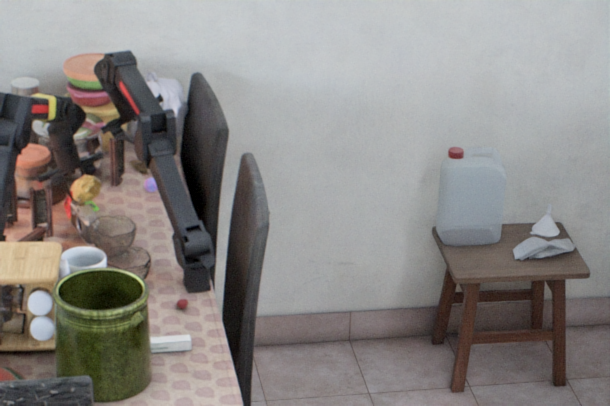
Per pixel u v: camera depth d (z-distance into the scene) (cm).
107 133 443.5
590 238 527.7
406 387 503.3
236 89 469.7
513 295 521.6
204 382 358.0
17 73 450.2
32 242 364.7
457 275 480.8
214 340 372.7
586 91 499.3
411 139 492.7
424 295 522.9
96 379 344.4
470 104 491.6
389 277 516.1
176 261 401.3
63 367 346.0
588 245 528.9
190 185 455.3
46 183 420.7
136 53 456.2
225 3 455.3
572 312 539.9
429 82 484.3
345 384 501.6
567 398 506.1
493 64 486.5
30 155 417.7
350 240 505.5
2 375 340.3
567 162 510.7
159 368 361.0
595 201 520.8
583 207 520.9
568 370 519.7
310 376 503.6
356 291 515.6
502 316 533.6
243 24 459.9
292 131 481.2
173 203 387.2
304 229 499.3
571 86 497.1
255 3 457.6
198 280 387.7
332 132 484.7
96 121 433.6
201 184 441.6
